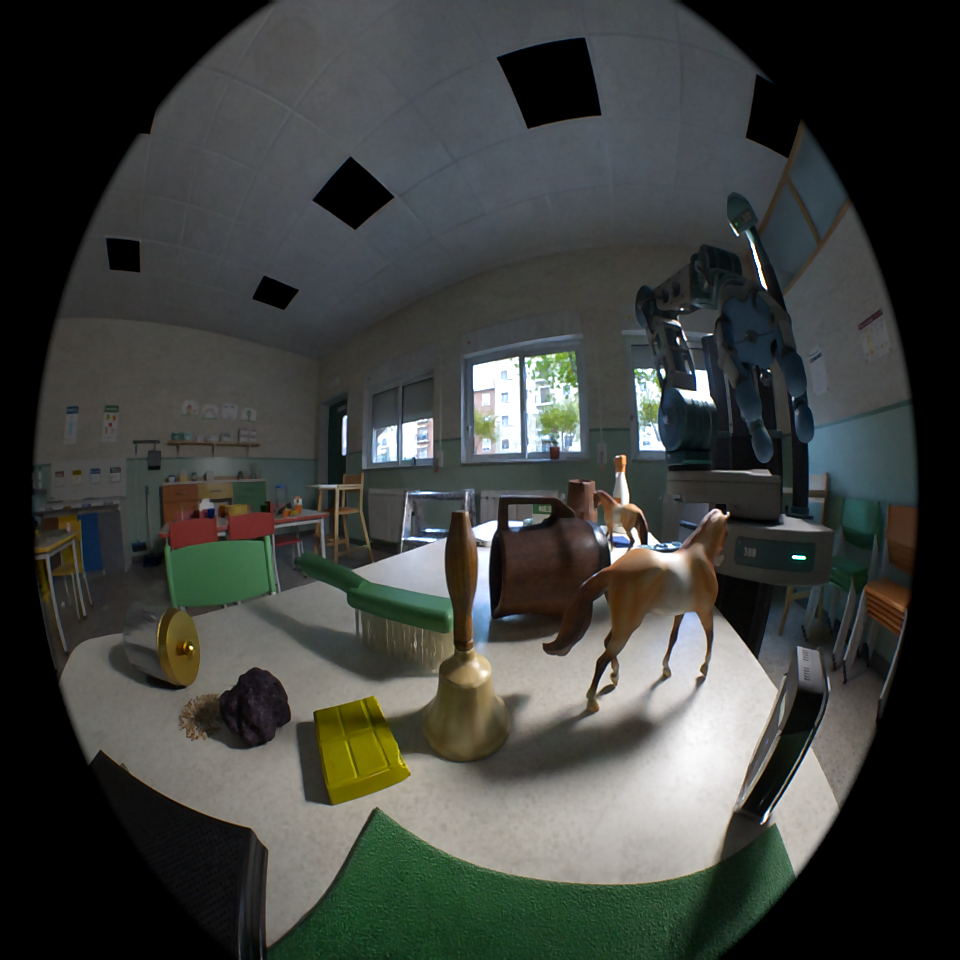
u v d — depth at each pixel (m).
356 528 3.797
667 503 1.790
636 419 2.037
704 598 0.168
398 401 3.416
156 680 0.087
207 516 1.284
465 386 2.907
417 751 0.160
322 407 4.342
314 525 4.457
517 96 0.716
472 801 0.121
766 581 0.227
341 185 1.248
